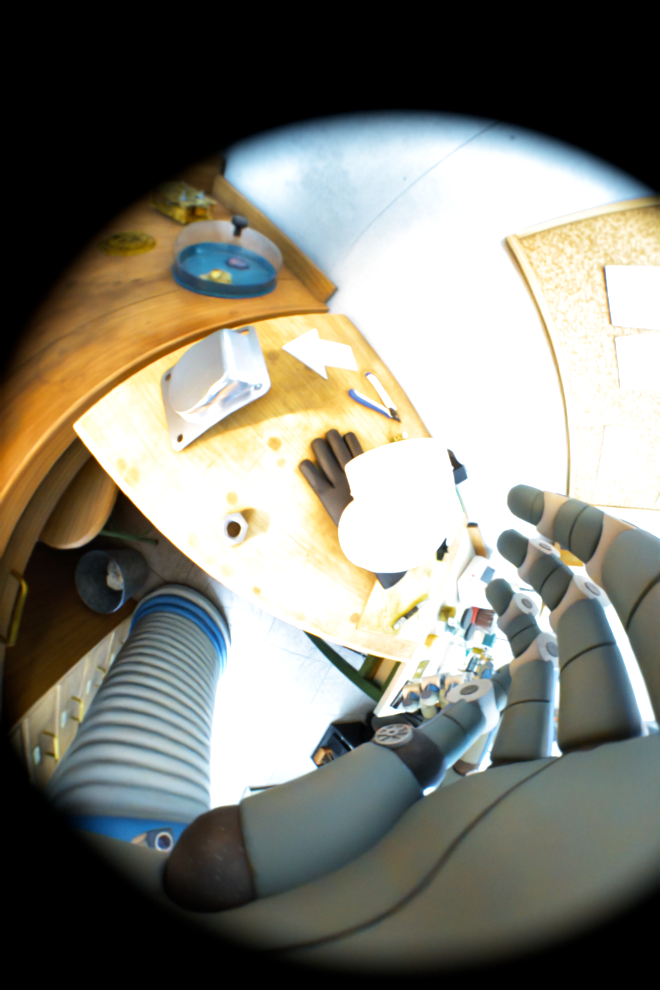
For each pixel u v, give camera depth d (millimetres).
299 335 126
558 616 65
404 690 205
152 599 267
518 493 90
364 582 283
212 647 431
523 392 211
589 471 235
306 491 203
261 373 87
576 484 282
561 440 241
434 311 136
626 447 133
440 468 135
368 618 291
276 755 639
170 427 57
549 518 73
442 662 595
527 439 291
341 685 1267
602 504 261
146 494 54
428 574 417
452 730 52
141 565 258
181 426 65
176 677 161
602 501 256
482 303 95
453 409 323
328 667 1184
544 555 88
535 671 58
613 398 95
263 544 168
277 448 164
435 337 187
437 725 55
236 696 596
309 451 197
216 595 632
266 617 863
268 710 741
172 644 226
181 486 86
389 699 379
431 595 435
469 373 233
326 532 230
